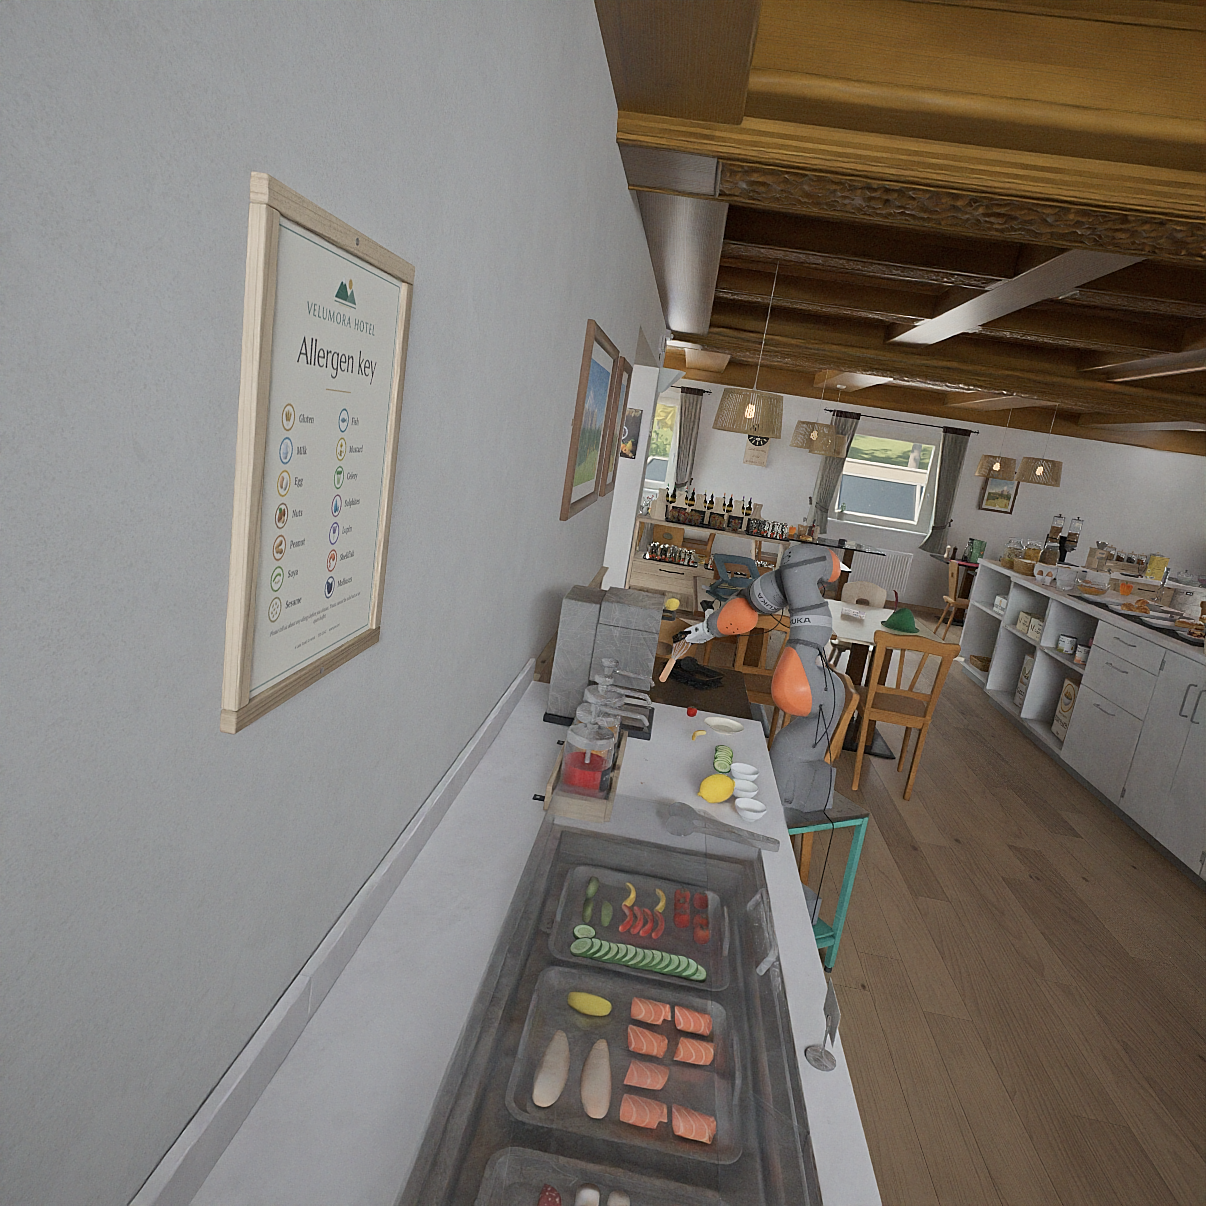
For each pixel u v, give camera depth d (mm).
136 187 521
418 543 1211
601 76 2037
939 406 10002
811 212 2853
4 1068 542
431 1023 1067
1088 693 4997
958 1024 2644
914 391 9997
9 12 416
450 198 1097
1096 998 2904
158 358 568
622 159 2620
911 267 4204
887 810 4201
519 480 1875
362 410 902
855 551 10362
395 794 1318
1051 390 7010
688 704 2980
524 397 1775
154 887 676
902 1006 2686
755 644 4870
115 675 580
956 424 10051
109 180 498
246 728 784
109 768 591
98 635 555
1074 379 6778
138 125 514
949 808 4354
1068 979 2989
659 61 2035
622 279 3214
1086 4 2074
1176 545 10075
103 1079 654
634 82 2179
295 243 704
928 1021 2634
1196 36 2091
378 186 870
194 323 600
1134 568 9988
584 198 2088
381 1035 1035
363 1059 995
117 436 541
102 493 536
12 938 527
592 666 2132
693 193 2860
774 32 2179
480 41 1113
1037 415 9914
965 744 5457
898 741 5300
